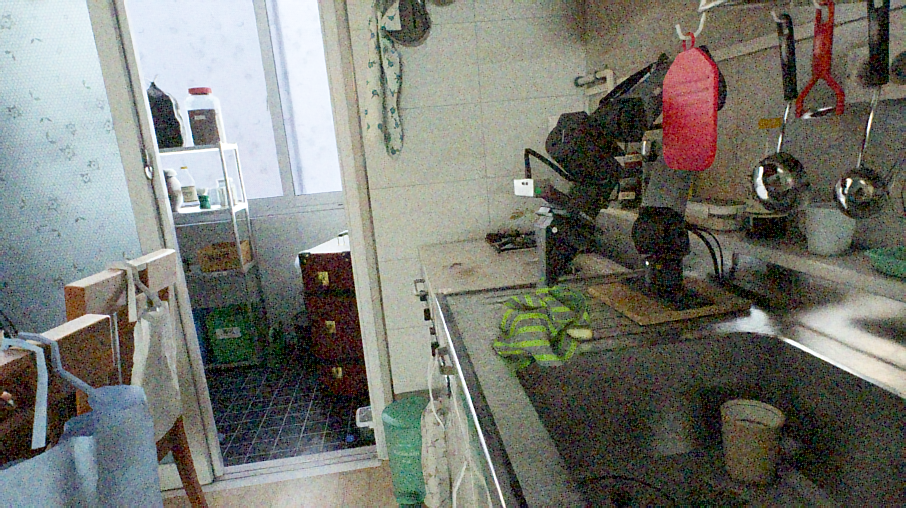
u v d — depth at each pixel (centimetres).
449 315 96.4
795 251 80.5
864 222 78.0
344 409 242.7
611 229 145.3
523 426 58.5
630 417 79.2
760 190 69.5
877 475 62.1
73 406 127.4
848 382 65.1
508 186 181.0
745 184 103.3
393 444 171.8
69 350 78.5
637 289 96.9
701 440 81.3
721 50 104.2
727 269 95.6
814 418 71.1
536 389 76.3
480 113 174.7
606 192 76.6
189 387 185.9
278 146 313.8
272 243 318.3
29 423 73.7
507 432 57.5
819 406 70.0
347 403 248.2
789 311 81.3
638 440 80.1
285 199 320.6
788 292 81.1
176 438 158.3
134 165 168.6
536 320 76.0
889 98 68.0
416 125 173.0
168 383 136.2
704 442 81.3
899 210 72.4
